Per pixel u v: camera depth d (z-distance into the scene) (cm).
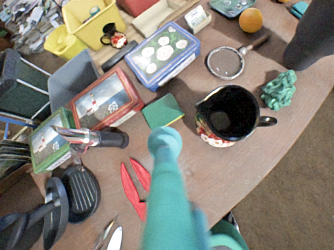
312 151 62.8
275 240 52.8
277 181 61.4
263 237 53.7
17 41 207.1
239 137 14.2
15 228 19.2
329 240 51.0
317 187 56.4
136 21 79.6
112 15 73.4
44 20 203.5
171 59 33.6
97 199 24.0
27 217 20.0
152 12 82.2
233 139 14.2
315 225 52.5
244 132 14.6
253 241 53.9
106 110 31.4
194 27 39.4
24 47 206.6
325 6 14.5
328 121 67.0
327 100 72.2
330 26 14.9
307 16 18.3
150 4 85.0
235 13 40.8
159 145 10.9
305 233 52.2
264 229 54.6
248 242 54.1
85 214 23.5
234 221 53.2
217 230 46.1
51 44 141.9
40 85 100.1
